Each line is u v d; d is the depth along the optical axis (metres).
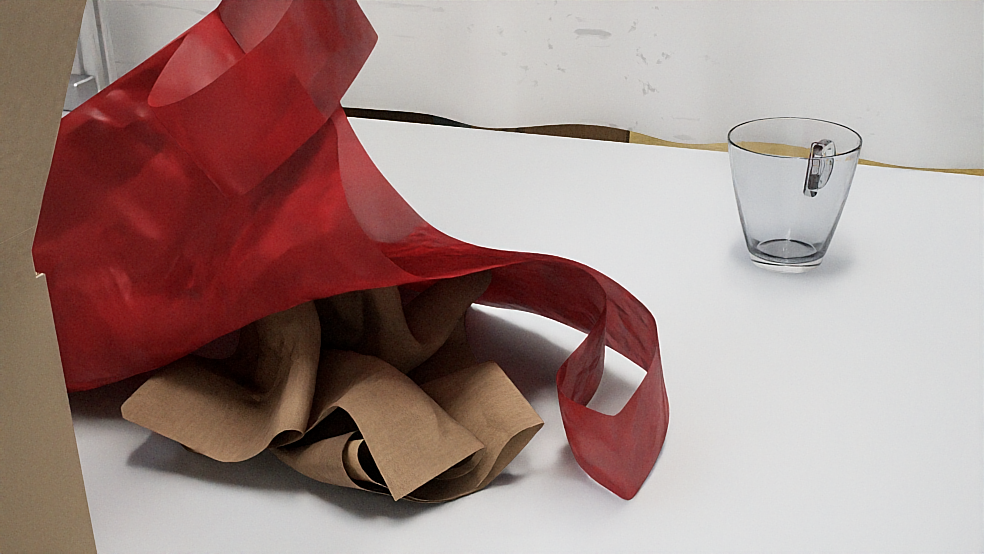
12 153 0.399
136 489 0.612
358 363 0.623
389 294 0.654
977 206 0.912
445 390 0.630
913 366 0.701
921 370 0.697
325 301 0.678
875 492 0.593
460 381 0.630
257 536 0.575
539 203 0.941
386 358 0.652
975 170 3.054
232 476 0.620
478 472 0.603
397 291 0.658
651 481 0.606
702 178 0.980
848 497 0.590
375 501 0.597
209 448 0.609
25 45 0.375
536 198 0.951
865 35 0.974
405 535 0.573
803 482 0.602
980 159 0.979
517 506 0.591
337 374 0.631
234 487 0.611
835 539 0.561
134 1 1.225
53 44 0.387
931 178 0.966
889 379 0.689
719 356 0.718
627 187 0.966
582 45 1.082
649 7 1.034
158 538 0.576
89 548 0.493
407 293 0.805
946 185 0.951
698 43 1.019
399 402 0.588
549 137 1.081
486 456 0.602
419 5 1.111
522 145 1.063
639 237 0.877
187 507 0.597
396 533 0.574
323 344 0.700
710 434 0.643
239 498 0.603
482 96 1.101
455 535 0.571
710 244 0.863
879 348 0.721
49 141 0.414
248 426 0.628
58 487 0.472
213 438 0.614
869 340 0.730
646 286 0.805
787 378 0.693
